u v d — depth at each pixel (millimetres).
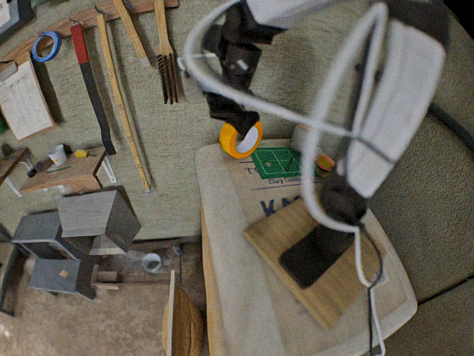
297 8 123
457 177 191
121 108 520
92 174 564
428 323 243
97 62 436
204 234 525
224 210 390
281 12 139
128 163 767
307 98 584
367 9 231
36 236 777
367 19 52
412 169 368
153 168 802
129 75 494
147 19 357
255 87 561
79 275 958
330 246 260
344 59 75
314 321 230
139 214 1026
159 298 1060
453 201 215
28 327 853
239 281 296
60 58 384
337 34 364
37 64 367
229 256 329
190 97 295
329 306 231
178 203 985
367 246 285
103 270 1184
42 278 876
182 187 902
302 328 226
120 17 327
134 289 1098
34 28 255
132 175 819
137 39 361
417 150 331
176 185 889
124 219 910
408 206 404
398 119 107
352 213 186
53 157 591
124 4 273
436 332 193
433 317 230
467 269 143
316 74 505
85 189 823
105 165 744
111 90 523
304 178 132
